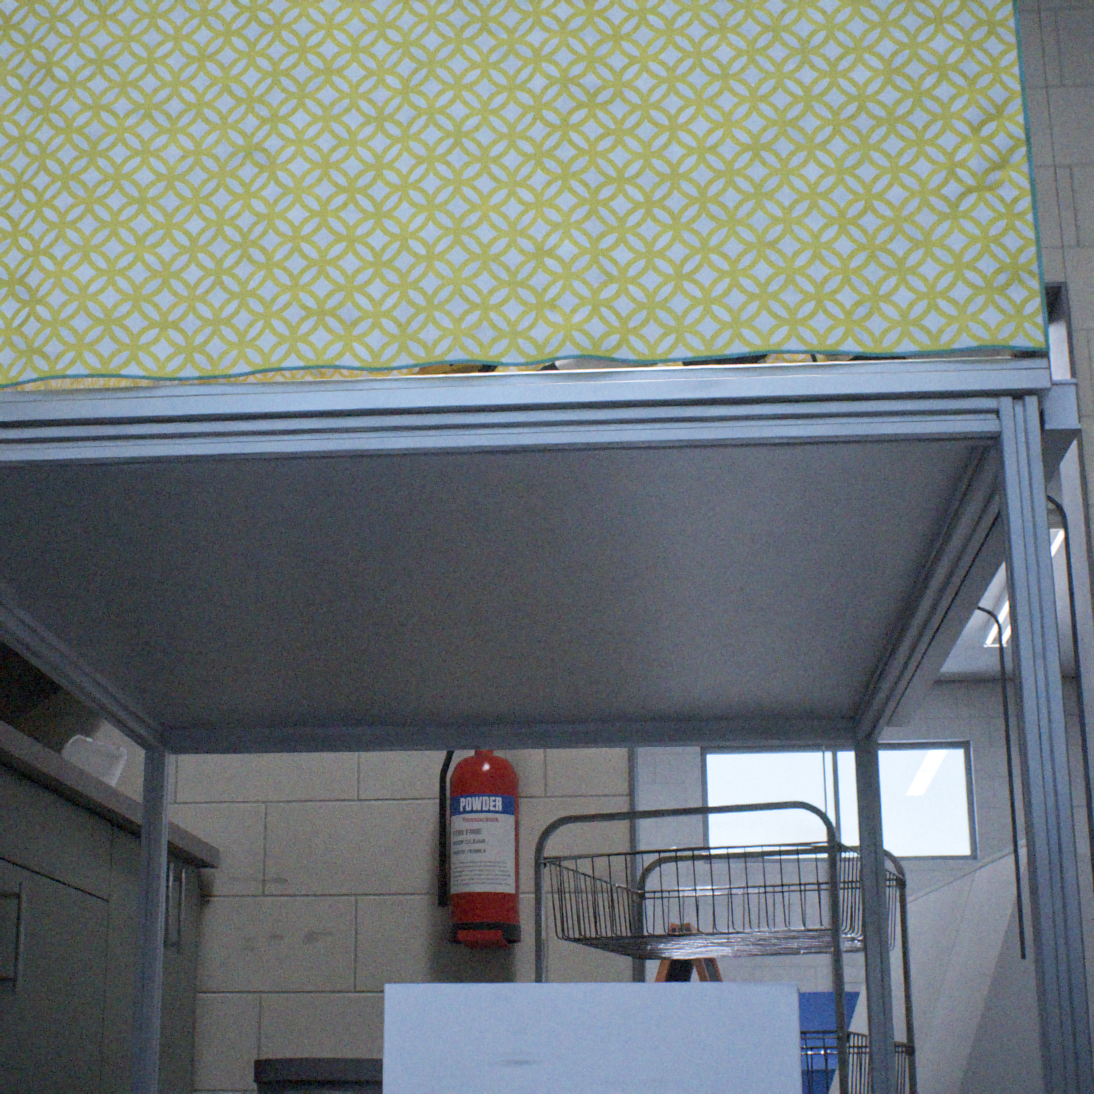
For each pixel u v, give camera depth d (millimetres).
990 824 13101
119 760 4253
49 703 4479
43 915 3268
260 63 1741
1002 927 3533
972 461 1746
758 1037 1657
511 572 2119
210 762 4390
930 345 1610
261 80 1736
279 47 1741
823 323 1618
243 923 4280
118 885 3686
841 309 1622
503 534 1988
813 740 2826
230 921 4285
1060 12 4621
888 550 2033
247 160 1718
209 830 4348
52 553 2059
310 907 4271
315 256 1679
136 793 4393
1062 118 4545
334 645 2433
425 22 1730
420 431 1660
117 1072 3638
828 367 1625
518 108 1704
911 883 13064
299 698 2723
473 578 2143
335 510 1915
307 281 1673
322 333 1657
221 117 1735
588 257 1650
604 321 1637
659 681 2613
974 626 11991
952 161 1646
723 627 2339
